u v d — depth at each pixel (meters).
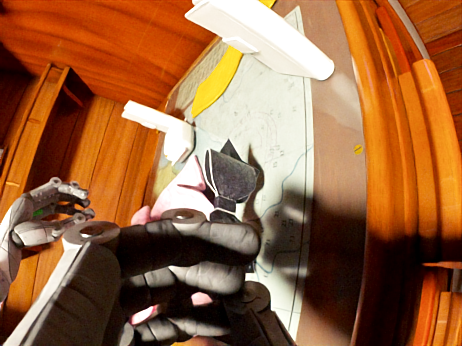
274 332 0.077
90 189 0.647
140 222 0.394
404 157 0.101
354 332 0.091
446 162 0.084
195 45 0.424
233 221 0.182
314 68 0.145
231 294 0.092
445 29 0.434
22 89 0.558
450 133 0.081
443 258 0.084
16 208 0.278
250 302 0.088
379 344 0.082
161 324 0.093
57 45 0.446
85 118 0.637
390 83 0.106
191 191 0.261
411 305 0.102
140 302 0.084
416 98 0.102
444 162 0.086
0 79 0.528
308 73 0.157
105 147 0.663
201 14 0.143
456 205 0.080
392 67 0.113
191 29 0.383
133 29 0.398
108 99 0.663
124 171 0.686
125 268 0.068
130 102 0.359
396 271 0.088
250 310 0.084
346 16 0.105
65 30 0.401
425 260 0.097
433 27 0.466
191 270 0.091
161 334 0.092
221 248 0.075
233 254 0.075
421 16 0.464
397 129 0.100
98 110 0.652
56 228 0.299
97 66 0.520
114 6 0.341
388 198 0.088
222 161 0.180
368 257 0.092
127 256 0.067
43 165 0.594
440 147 0.087
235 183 0.183
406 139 0.104
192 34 0.396
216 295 0.103
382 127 0.092
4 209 0.553
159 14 0.356
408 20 0.385
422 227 0.101
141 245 0.069
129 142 0.691
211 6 0.122
